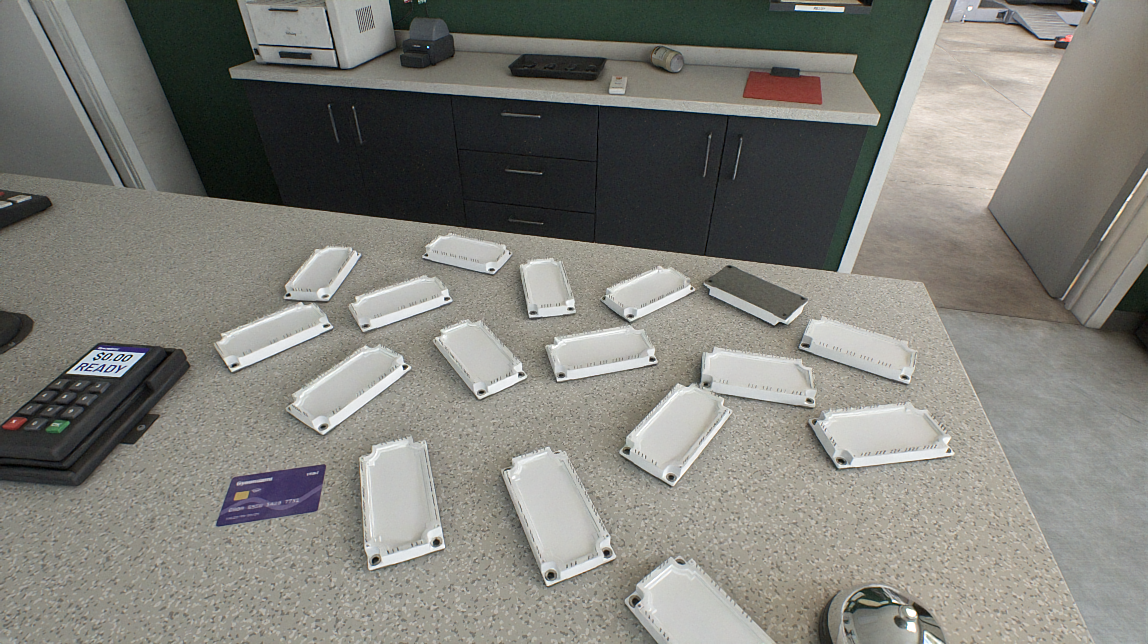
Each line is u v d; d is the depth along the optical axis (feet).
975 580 1.496
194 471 1.768
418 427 1.916
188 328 2.344
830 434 1.839
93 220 3.104
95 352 2.006
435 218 7.095
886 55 6.173
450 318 2.404
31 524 1.619
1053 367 6.821
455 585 1.481
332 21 6.011
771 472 1.772
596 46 6.720
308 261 2.668
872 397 2.036
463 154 6.472
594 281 2.635
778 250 6.288
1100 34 7.860
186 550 1.557
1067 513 5.218
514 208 6.745
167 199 3.317
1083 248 7.476
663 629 1.344
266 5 6.034
